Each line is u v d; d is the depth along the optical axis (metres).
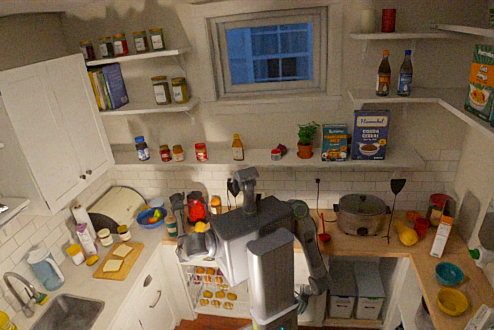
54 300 1.565
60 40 1.819
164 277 2.082
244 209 1.282
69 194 1.551
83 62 1.632
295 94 1.816
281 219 1.289
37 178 1.340
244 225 1.249
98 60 1.647
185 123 2.004
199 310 2.348
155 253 1.903
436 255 1.559
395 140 1.777
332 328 2.198
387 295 1.973
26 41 1.558
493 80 0.983
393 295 1.858
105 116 2.101
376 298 1.917
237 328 2.294
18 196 1.420
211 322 2.366
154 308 1.944
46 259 1.538
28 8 1.338
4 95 1.150
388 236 1.740
